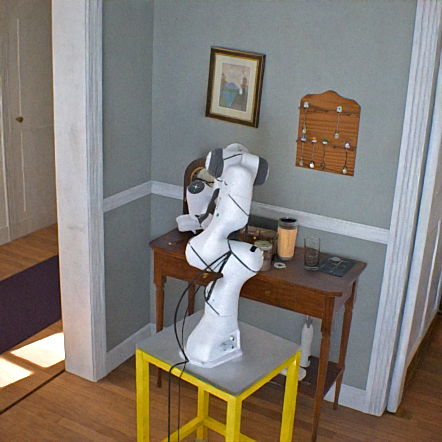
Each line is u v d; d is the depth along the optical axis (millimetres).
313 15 2638
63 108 2771
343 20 2584
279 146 2877
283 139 2858
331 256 2843
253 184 2214
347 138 2702
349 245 2841
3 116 4513
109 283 3120
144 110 3098
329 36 2631
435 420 2964
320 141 2765
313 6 2628
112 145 2929
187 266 2840
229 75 2883
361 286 2865
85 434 2766
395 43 2508
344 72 2642
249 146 2949
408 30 2470
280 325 3129
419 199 2708
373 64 2574
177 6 2932
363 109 2646
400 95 2556
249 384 1994
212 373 2041
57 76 2740
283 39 2731
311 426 2900
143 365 2200
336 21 2599
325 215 2859
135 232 3238
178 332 2279
